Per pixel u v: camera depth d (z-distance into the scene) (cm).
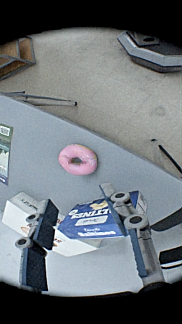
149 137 98.1
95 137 32.7
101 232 28.9
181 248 55.2
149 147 101.4
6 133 39.4
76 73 89.1
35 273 6.5
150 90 81.8
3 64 73.4
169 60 49.9
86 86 92.9
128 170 34.0
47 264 49.7
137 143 102.8
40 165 41.2
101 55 76.3
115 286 45.7
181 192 32.2
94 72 85.5
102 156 34.3
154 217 38.2
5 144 41.5
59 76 93.5
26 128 36.9
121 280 50.6
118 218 10.0
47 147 37.7
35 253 8.8
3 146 42.2
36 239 9.8
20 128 37.5
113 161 34.1
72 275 47.8
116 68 79.7
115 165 34.4
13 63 88.8
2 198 58.2
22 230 52.1
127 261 65.4
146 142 100.4
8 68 92.6
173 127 89.2
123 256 68.4
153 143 85.7
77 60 82.8
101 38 66.4
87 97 97.0
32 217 13.1
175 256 52.3
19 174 46.1
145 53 51.5
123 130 101.5
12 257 45.6
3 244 49.9
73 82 93.6
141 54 53.8
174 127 89.0
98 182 38.0
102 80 87.5
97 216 31.6
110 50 72.0
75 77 91.1
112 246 73.7
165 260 53.9
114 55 73.9
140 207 30.9
